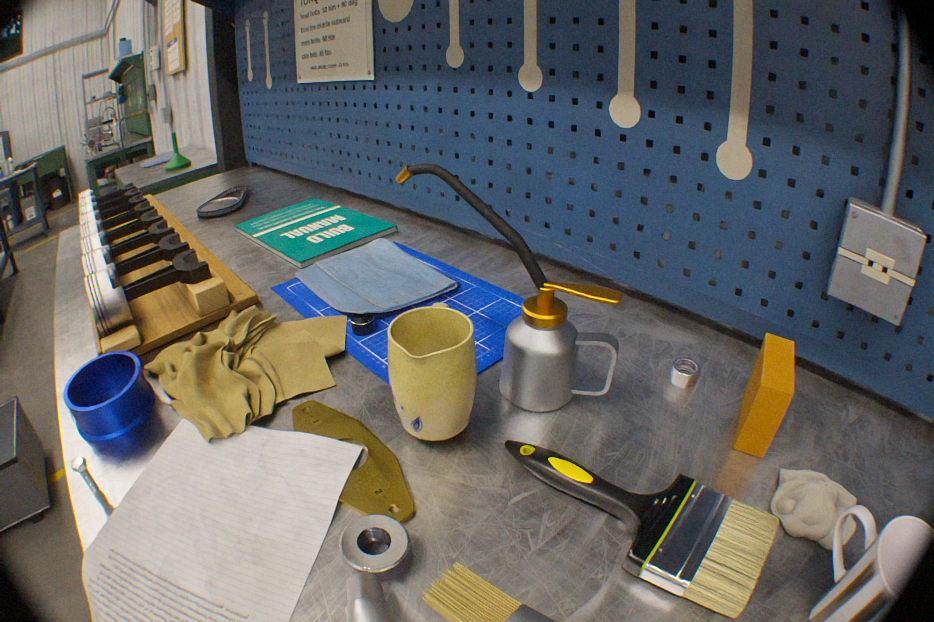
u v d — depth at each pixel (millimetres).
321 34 934
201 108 1902
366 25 821
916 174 298
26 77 4249
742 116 441
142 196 1018
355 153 1005
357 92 924
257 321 594
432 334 442
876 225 325
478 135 742
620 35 507
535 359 435
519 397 461
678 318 605
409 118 842
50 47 4340
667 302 656
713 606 243
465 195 426
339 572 305
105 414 388
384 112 886
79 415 377
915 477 296
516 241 425
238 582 285
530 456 389
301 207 1003
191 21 1682
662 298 611
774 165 434
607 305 639
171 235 720
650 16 468
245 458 401
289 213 971
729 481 360
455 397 391
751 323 522
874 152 333
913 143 289
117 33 3995
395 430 443
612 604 275
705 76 454
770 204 455
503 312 624
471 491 378
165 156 1941
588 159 618
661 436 420
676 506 318
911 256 300
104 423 390
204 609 258
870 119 322
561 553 319
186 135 2214
